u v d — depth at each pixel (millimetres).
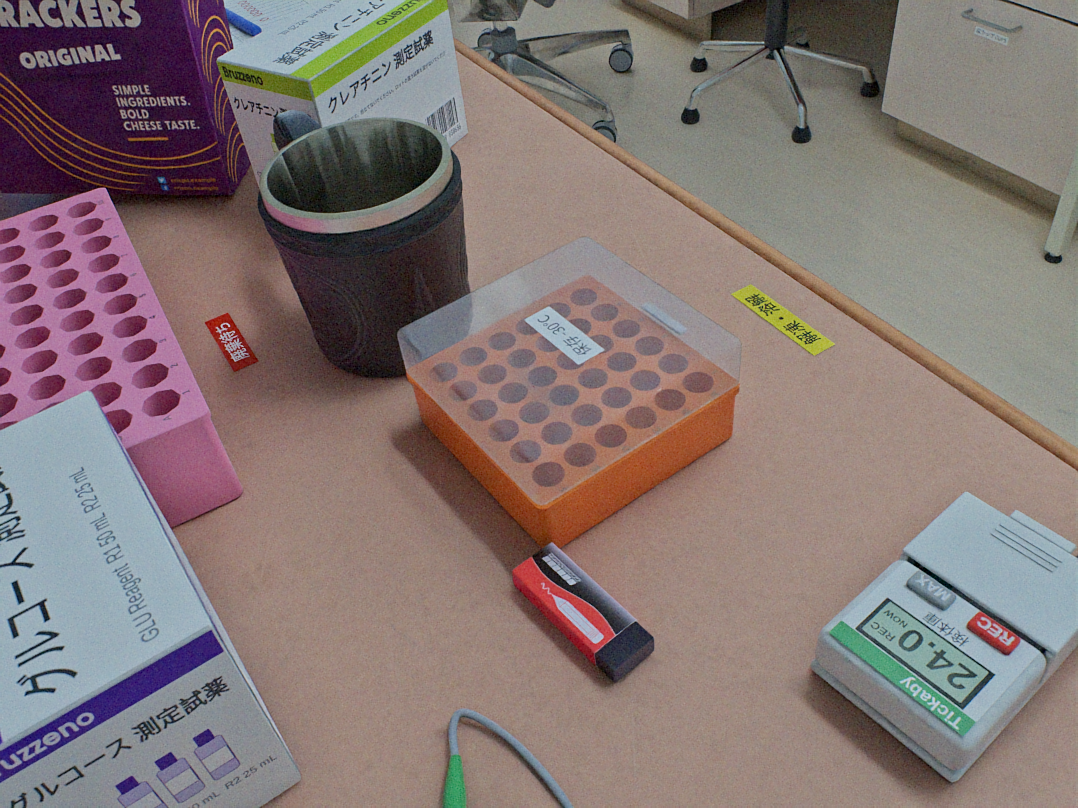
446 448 459
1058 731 332
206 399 502
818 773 330
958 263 1869
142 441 403
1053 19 1714
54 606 289
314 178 497
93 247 527
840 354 478
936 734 313
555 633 380
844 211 2032
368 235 432
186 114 604
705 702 353
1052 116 1797
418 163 496
